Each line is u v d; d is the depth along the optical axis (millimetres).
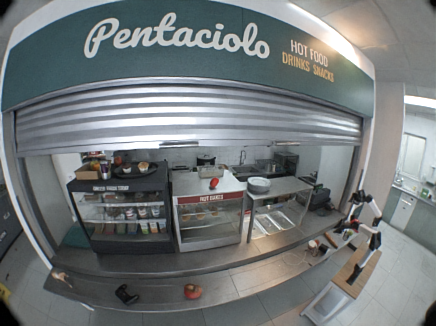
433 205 888
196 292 718
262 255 1059
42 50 279
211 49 562
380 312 492
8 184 328
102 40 408
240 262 1007
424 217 1069
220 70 599
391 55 620
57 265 580
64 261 618
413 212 1387
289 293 1303
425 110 1145
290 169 3326
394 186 1966
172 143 665
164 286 772
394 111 1153
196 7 481
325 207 1635
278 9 584
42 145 489
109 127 616
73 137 563
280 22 599
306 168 2996
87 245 845
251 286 812
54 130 506
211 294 754
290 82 707
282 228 1338
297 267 927
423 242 916
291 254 1069
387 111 1264
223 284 836
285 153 3261
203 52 557
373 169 1571
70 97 520
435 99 592
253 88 739
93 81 452
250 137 842
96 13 343
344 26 629
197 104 728
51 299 508
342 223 992
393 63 709
